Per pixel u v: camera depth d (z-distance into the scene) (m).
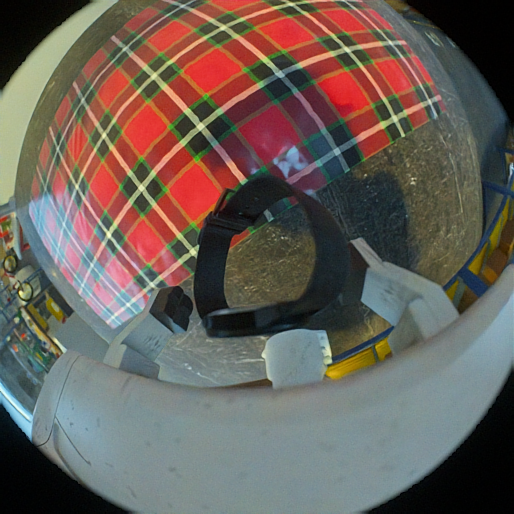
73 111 0.168
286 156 0.220
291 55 0.145
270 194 0.072
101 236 0.297
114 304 0.394
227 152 0.223
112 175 0.240
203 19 0.106
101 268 0.338
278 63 0.155
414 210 0.230
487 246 0.428
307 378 0.266
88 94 0.157
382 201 0.233
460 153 0.146
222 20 0.110
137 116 0.194
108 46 0.101
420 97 0.127
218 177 0.240
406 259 0.275
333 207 0.247
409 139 0.176
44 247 0.341
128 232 0.289
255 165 0.229
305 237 0.272
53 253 0.344
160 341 0.067
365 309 0.338
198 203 0.255
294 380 0.268
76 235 0.302
